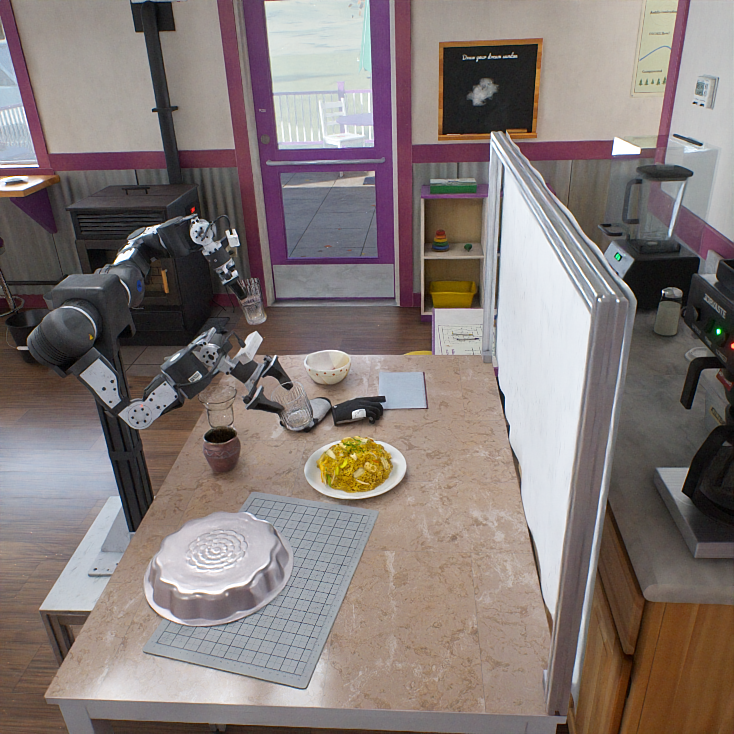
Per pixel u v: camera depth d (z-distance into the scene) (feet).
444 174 13.623
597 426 2.581
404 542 4.474
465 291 14.508
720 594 3.523
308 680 3.546
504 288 5.945
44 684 6.588
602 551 4.459
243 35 12.976
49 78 13.445
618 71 12.538
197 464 5.366
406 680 3.535
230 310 15.093
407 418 5.873
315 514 4.750
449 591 4.075
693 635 3.715
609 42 12.332
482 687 3.481
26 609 7.461
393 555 4.368
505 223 5.963
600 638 4.514
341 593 4.081
